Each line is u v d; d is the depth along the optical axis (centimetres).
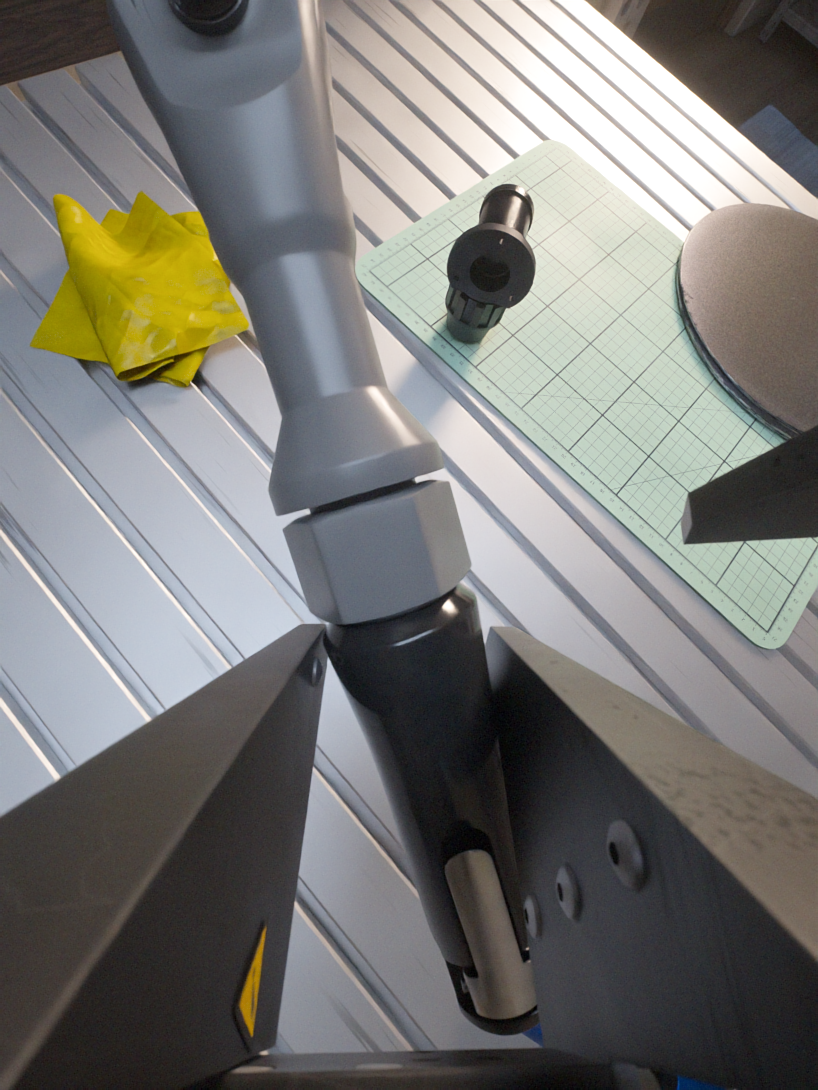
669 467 36.3
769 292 43.7
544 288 39.7
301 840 8.7
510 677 9.6
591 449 35.5
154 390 31.0
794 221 48.1
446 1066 5.1
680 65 190.0
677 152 49.4
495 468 33.8
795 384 40.4
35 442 28.6
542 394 36.2
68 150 37.1
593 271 41.3
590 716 6.1
